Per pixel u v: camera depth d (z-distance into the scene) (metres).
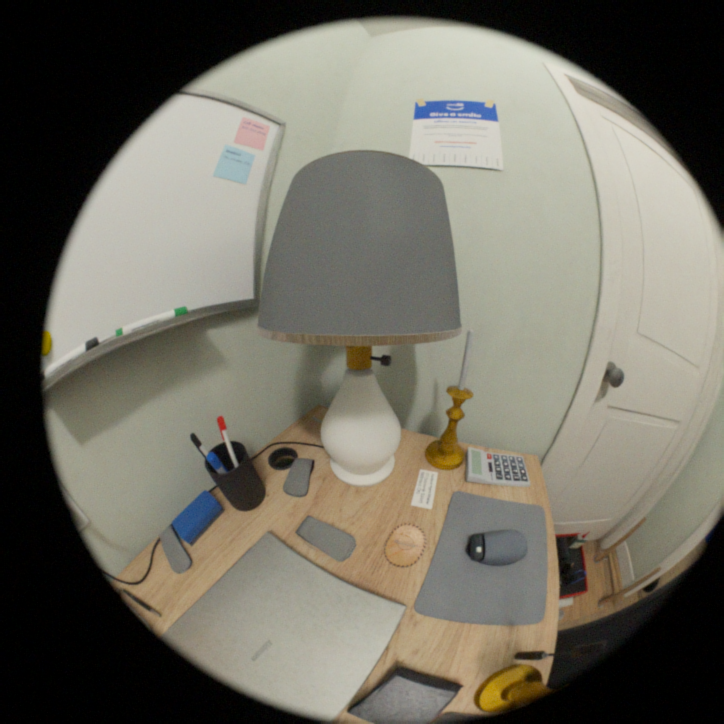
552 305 0.336
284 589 0.127
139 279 0.098
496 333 0.401
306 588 0.138
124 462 0.086
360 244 0.139
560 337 0.350
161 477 0.153
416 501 0.309
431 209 0.156
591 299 0.292
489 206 0.306
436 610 0.132
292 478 0.312
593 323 0.306
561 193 0.227
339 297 0.146
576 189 0.203
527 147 0.200
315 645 0.065
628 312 0.289
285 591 0.125
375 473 0.344
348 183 0.123
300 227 0.137
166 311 0.158
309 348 0.531
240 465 0.223
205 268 0.203
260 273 0.325
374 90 0.195
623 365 0.336
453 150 0.266
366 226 0.136
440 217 0.168
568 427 0.387
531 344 0.380
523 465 0.361
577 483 0.495
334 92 0.177
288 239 0.143
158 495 0.136
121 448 0.086
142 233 0.071
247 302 0.302
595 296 0.285
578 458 0.468
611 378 0.326
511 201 0.284
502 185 0.274
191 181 0.099
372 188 0.128
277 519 0.239
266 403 0.412
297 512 0.261
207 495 0.206
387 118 0.255
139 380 0.131
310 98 0.150
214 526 0.180
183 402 0.215
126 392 0.107
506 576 0.163
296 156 0.258
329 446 0.300
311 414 0.527
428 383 0.495
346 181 0.123
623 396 0.356
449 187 0.315
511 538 0.199
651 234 0.153
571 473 0.498
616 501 0.436
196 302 0.207
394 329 0.161
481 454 0.399
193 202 0.126
